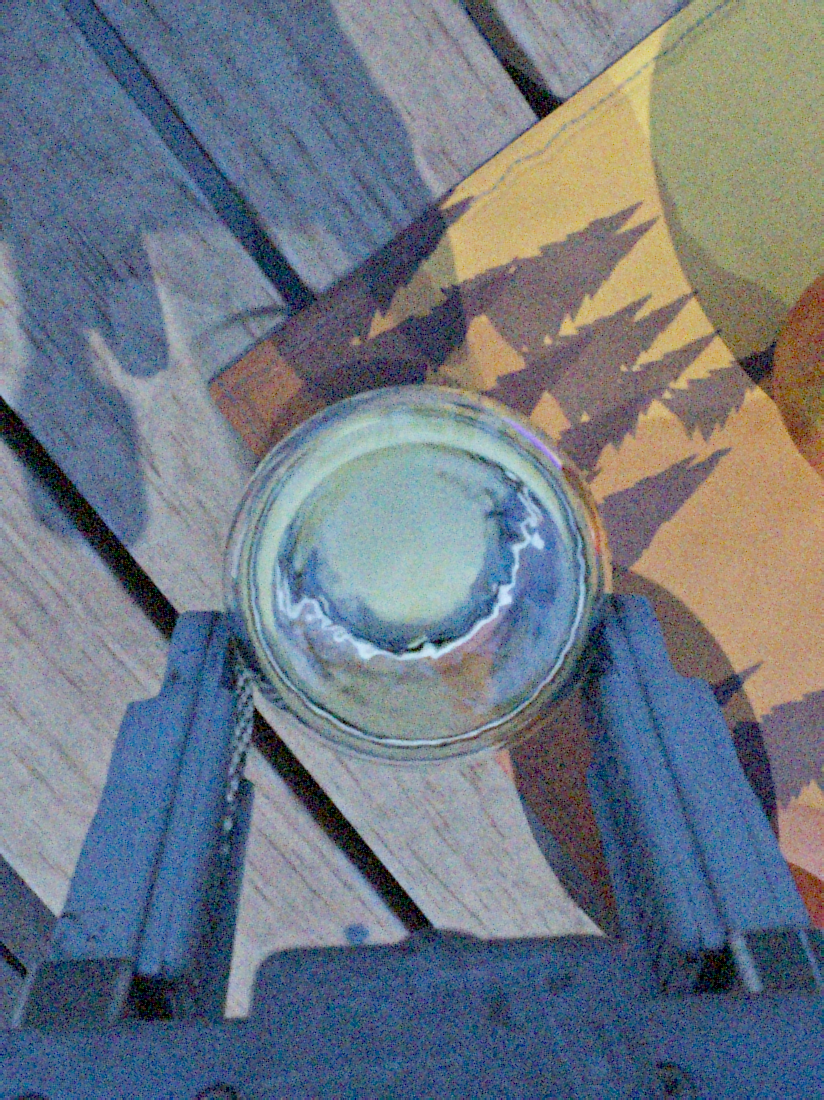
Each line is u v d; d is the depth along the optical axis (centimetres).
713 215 22.4
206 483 22.6
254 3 21.3
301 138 21.7
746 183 22.4
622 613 15.6
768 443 23.2
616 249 22.4
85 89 21.3
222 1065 8.7
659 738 13.4
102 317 22.0
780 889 11.2
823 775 24.4
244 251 22.0
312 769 23.7
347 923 24.2
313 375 22.3
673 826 12.1
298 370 22.3
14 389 22.1
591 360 22.7
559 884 24.5
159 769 12.9
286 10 21.3
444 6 21.5
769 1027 8.9
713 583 23.6
